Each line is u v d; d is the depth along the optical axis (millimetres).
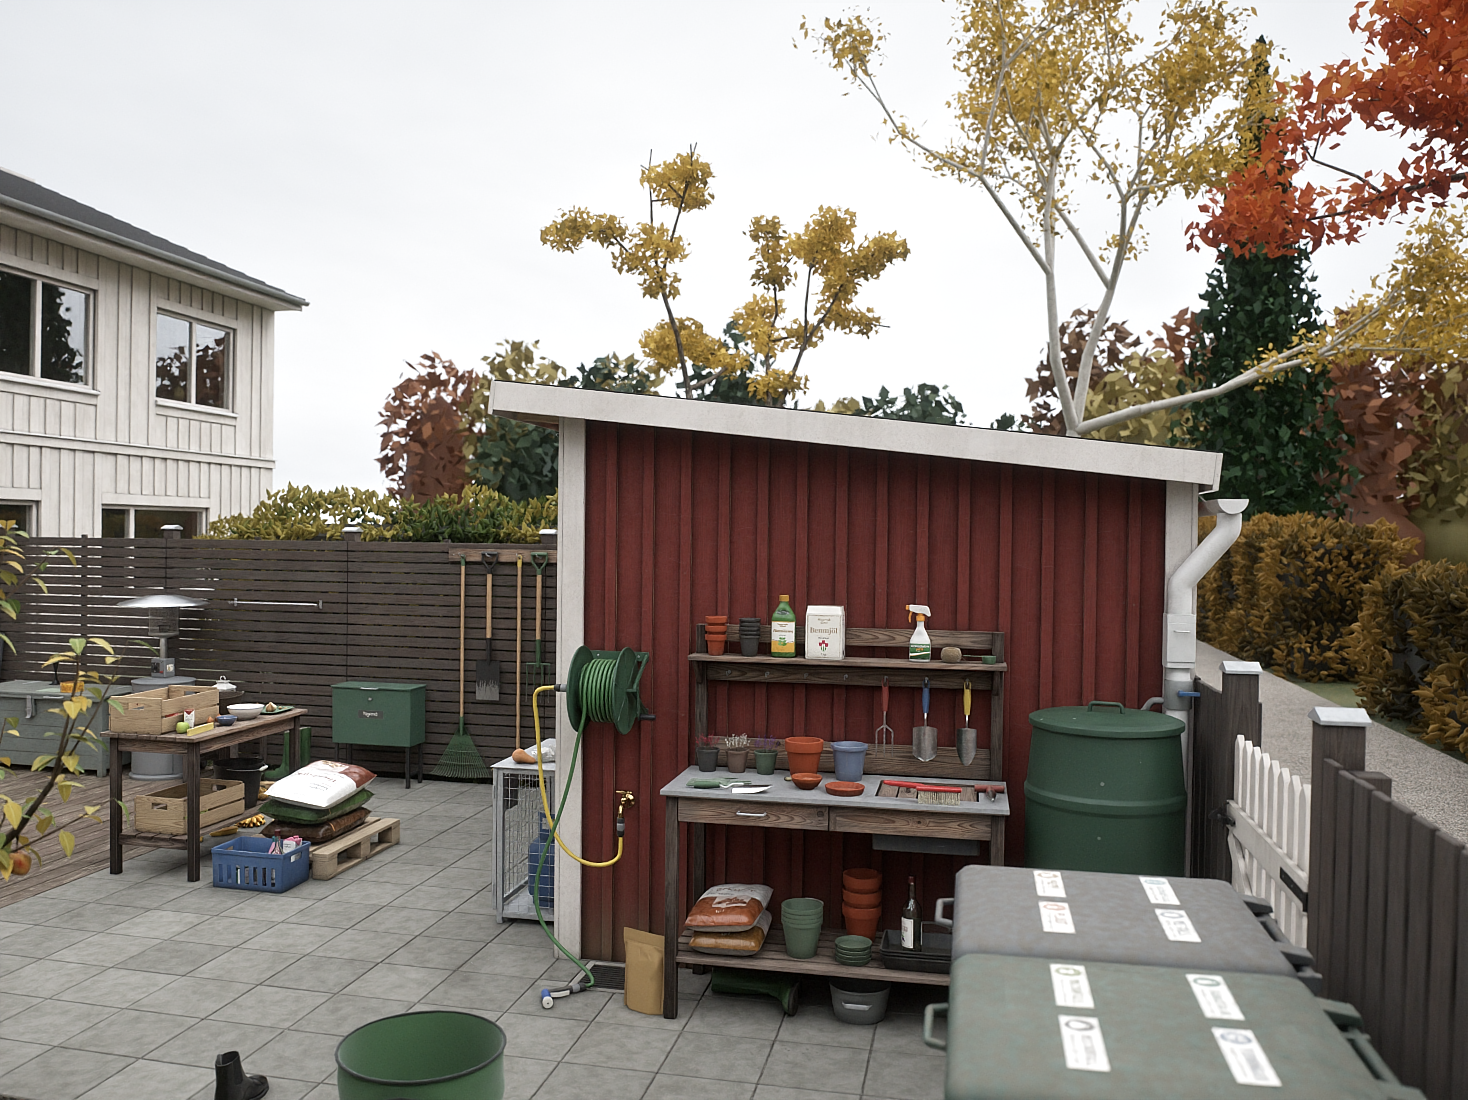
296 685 8791
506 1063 4021
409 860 6502
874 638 4734
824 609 4676
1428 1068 2120
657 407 4774
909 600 4768
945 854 4744
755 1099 3789
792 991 4448
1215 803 4065
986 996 2088
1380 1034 2387
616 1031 4300
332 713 8420
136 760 8449
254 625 8862
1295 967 2373
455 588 8518
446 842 6891
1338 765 2733
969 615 4719
